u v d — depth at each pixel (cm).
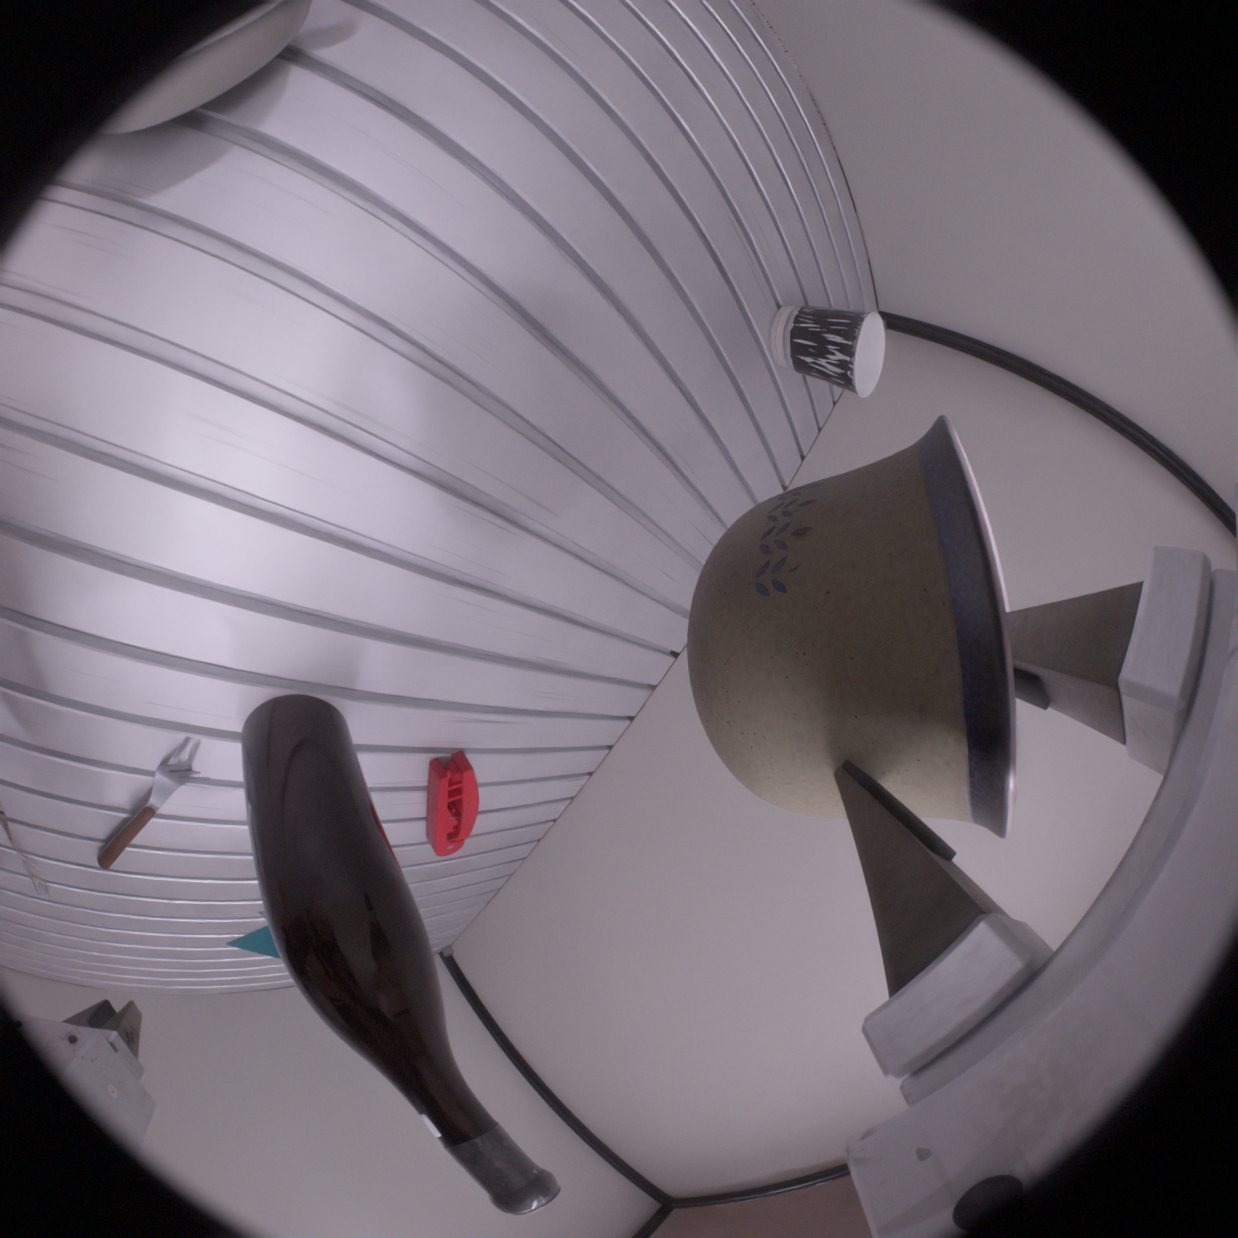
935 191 13.7
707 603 10.6
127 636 10.9
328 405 14.0
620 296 19.4
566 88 7.9
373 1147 16.3
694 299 22.3
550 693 37.0
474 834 43.8
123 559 10.1
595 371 21.8
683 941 39.5
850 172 18.6
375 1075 30.1
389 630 24.1
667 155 13.5
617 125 11.2
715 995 34.7
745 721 9.3
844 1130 15.6
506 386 19.2
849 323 22.5
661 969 39.7
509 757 38.4
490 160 10.1
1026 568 26.0
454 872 45.3
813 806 9.1
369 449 17.5
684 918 40.4
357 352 13.4
